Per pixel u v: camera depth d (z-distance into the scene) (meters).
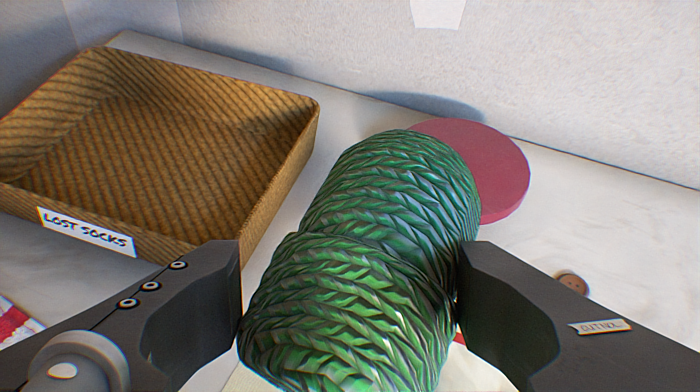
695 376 0.112
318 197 0.194
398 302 0.166
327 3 0.608
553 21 0.527
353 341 0.160
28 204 0.491
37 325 0.454
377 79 0.647
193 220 0.528
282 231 0.529
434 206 0.180
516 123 0.614
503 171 0.527
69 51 0.825
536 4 0.523
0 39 0.870
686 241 0.533
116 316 0.135
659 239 0.534
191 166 0.574
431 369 0.172
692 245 0.530
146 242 0.465
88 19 0.765
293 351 0.160
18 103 0.967
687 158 0.564
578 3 0.508
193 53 0.711
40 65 0.874
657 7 0.484
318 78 0.679
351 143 0.610
